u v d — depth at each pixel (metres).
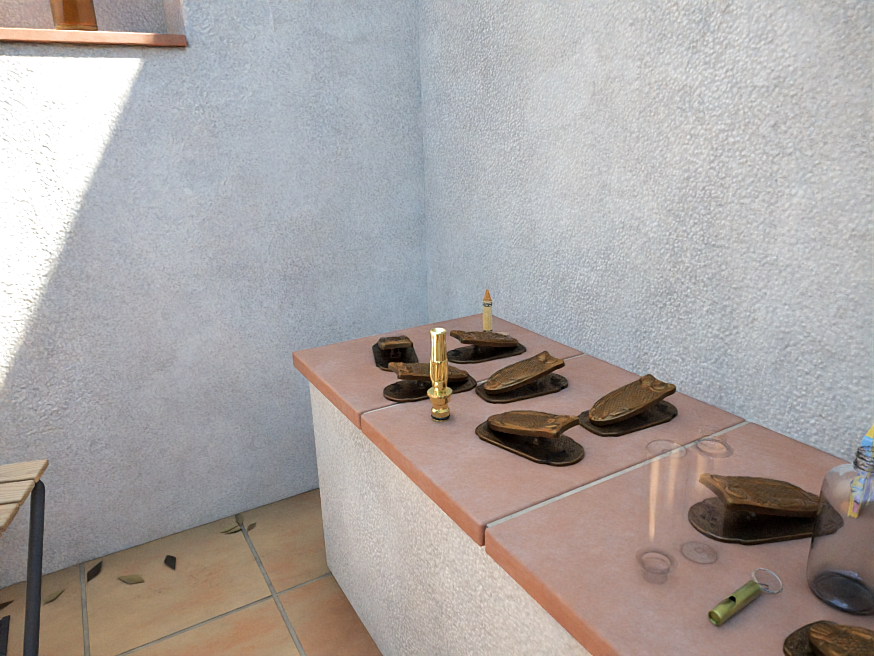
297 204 1.368
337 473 1.115
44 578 1.284
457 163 1.363
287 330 1.430
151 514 1.377
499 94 1.192
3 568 1.253
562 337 1.163
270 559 1.320
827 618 0.512
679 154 0.872
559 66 1.040
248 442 1.451
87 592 1.241
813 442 0.776
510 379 0.937
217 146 1.256
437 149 1.427
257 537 1.392
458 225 1.406
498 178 1.243
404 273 1.546
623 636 0.500
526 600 0.627
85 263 1.191
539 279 1.191
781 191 0.758
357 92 1.371
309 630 1.130
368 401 0.940
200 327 1.330
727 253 0.836
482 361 1.079
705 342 0.890
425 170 1.494
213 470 1.424
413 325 1.597
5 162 1.090
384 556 0.974
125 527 1.355
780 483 0.651
